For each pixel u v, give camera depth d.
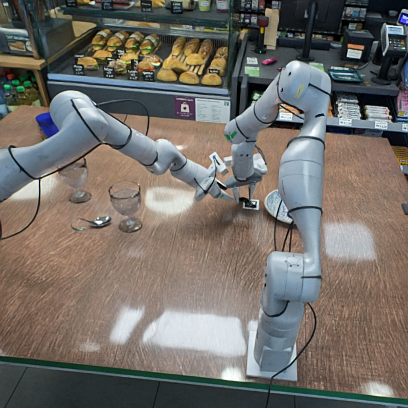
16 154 0.726
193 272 1.100
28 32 1.896
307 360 0.907
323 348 0.935
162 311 0.990
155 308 0.996
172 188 1.414
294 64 0.784
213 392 1.633
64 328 0.934
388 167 1.626
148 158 0.991
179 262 1.127
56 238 1.174
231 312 1.001
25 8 1.832
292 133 1.818
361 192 1.468
